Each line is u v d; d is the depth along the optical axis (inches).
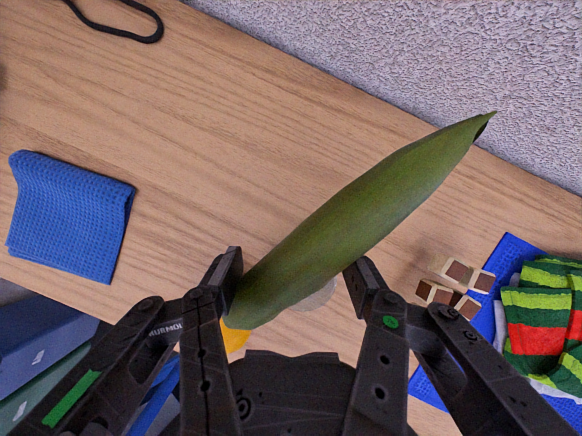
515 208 9.93
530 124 7.87
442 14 5.79
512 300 9.53
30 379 33.84
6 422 32.86
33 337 31.34
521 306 9.29
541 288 9.02
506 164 9.70
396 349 2.20
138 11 9.15
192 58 9.35
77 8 9.17
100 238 10.12
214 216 10.17
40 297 37.93
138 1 9.10
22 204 9.91
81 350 43.21
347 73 9.49
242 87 9.46
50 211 10.00
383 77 8.81
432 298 8.16
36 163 9.29
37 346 32.24
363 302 3.54
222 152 9.81
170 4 9.10
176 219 10.21
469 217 10.01
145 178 10.00
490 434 2.03
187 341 2.31
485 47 6.10
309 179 9.90
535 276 9.23
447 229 10.10
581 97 6.25
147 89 9.53
